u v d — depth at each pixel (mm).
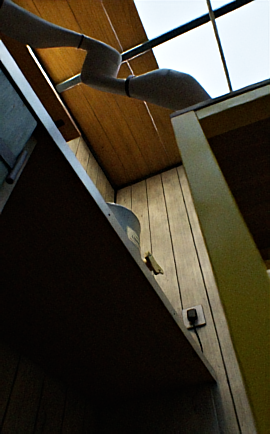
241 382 980
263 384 152
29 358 838
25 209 524
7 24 689
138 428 977
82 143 1864
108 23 1571
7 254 588
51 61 1667
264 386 151
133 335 795
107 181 2075
